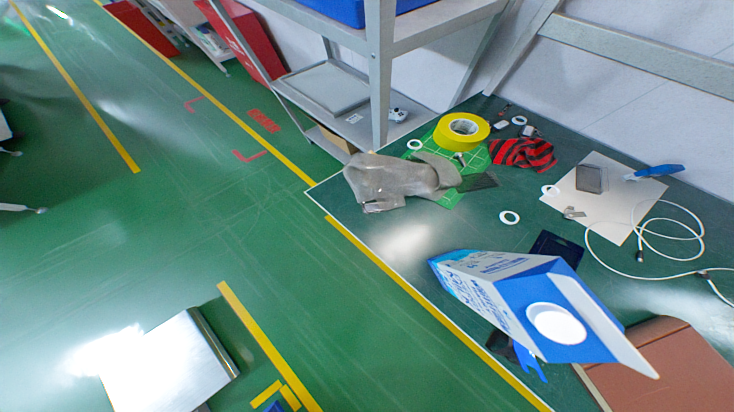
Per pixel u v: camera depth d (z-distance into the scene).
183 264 1.052
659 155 0.452
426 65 0.677
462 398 0.814
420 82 0.754
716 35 0.298
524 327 0.141
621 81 0.400
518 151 0.478
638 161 0.471
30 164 1.344
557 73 0.458
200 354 0.819
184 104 1.610
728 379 0.270
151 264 1.052
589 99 0.457
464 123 0.483
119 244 1.100
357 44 0.322
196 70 1.815
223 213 1.182
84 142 1.431
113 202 1.215
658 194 0.431
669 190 0.436
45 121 1.526
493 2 0.367
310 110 0.811
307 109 0.814
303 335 0.911
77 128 1.493
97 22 2.215
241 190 1.252
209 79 1.755
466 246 0.382
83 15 2.288
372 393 0.821
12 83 1.734
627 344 0.108
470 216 0.409
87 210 1.192
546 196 0.430
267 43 1.267
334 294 0.986
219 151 1.392
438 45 0.594
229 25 0.660
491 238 0.389
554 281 0.136
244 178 1.292
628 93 0.407
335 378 0.842
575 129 0.525
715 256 0.373
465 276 0.205
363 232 0.395
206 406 0.785
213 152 1.388
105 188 1.260
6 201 1.220
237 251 1.082
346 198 0.428
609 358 0.120
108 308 0.960
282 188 1.258
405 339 0.903
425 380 0.839
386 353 0.880
